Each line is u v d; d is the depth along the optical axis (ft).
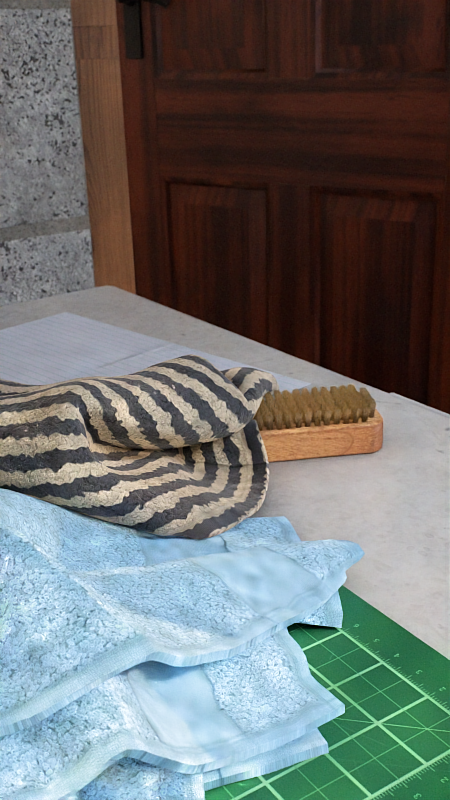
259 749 1.056
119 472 1.477
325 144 5.841
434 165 5.513
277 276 6.351
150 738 0.976
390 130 5.586
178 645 1.082
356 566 1.470
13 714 0.960
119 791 1.005
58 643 1.001
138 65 6.388
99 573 1.205
